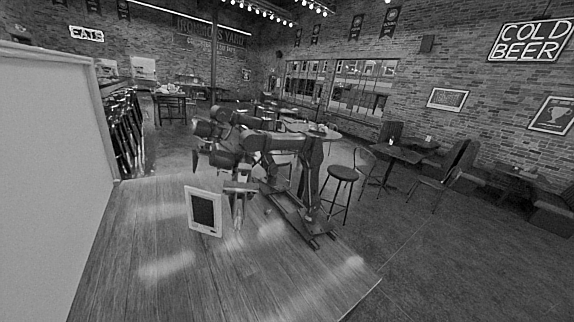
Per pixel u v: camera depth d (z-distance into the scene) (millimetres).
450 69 4213
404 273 1588
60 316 382
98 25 7326
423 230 2227
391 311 1260
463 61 3989
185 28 9185
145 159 2882
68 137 534
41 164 402
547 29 2921
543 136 3154
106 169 840
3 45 290
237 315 482
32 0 6039
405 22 4865
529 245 2197
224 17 9972
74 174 545
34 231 353
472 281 1578
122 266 547
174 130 4557
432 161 3898
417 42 4706
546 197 2828
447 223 2445
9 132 322
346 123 7055
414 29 4713
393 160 3036
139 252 604
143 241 647
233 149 500
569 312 1371
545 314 1337
